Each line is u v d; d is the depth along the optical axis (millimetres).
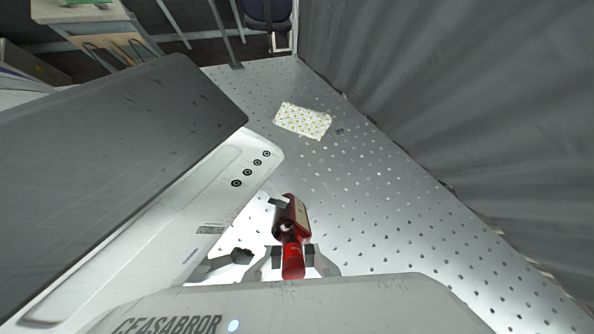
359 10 417
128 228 81
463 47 305
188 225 95
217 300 78
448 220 443
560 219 331
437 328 67
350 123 587
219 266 113
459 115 368
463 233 430
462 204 473
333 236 388
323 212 414
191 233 96
